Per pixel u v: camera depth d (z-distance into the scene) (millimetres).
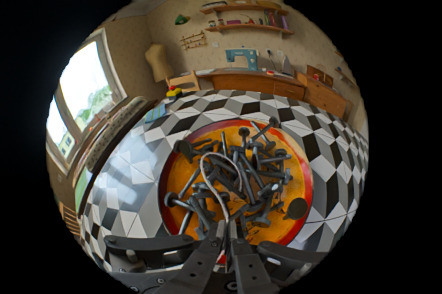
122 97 1093
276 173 140
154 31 775
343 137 156
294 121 280
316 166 162
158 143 332
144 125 449
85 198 222
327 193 105
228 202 165
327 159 155
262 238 96
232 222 83
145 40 829
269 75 685
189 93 594
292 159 165
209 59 1116
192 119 382
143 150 326
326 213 76
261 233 104
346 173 86
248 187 142
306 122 265
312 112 294
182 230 111
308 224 90
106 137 414
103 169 310
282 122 287
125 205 195
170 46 1038
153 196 209
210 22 595
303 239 72
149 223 163
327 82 397
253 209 125
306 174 127
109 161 336
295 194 124
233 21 486
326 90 399
